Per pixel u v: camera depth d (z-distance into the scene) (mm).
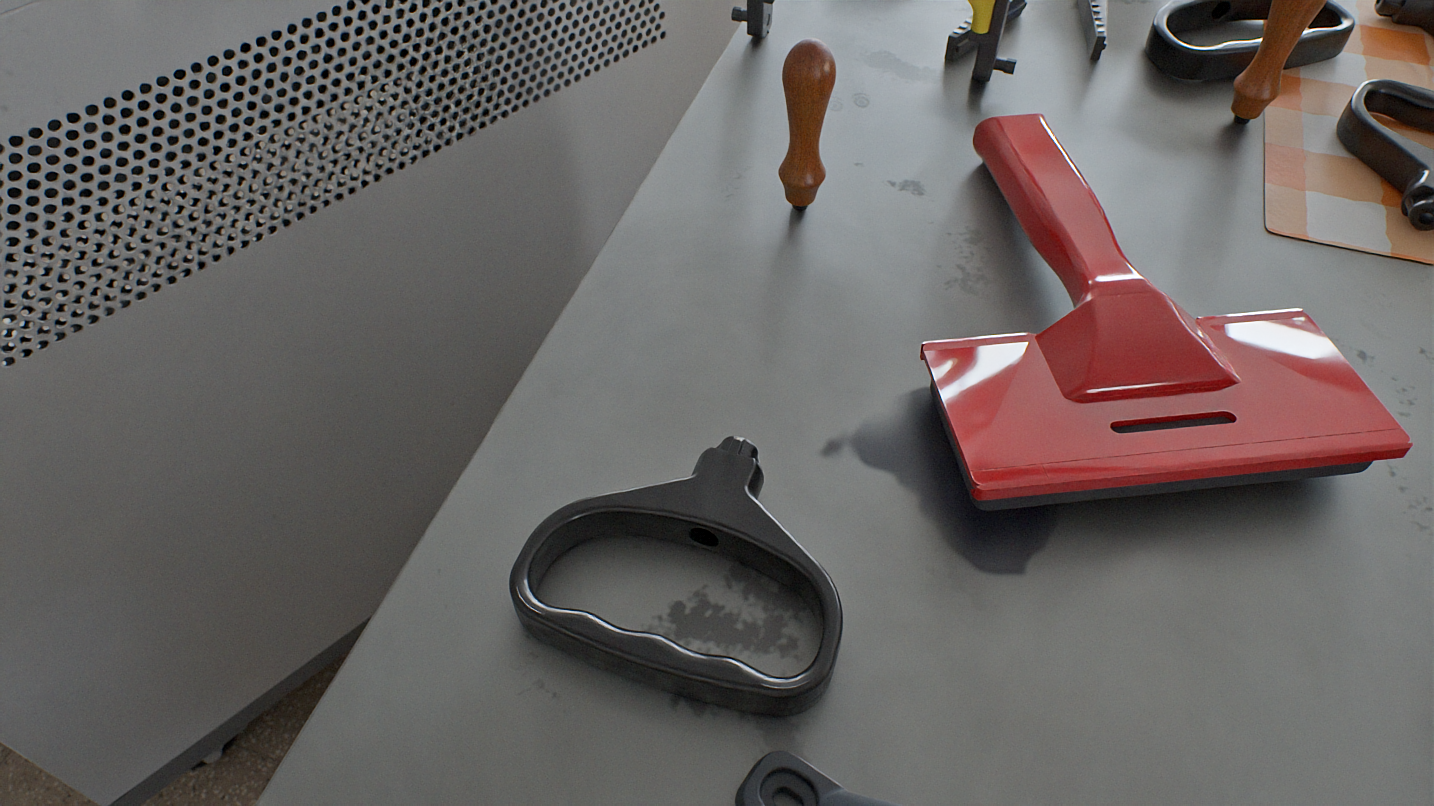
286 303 838
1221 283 436
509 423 388
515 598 319
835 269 443
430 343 987
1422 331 417
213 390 835
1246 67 531
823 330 419
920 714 312
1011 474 338
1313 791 297
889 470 372
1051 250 413
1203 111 520
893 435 383
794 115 424
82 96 636
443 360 1014
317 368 902
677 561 348
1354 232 457
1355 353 410
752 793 286
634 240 456
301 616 1085
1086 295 382
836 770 301
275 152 1426
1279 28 466
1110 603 337
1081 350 370
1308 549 350
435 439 1076
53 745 934
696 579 343
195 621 974
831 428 385
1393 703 314
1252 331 388
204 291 776
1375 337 415
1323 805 294
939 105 524
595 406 393
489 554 350
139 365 773
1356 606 336
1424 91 496
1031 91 532
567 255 1058
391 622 333
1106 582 342
